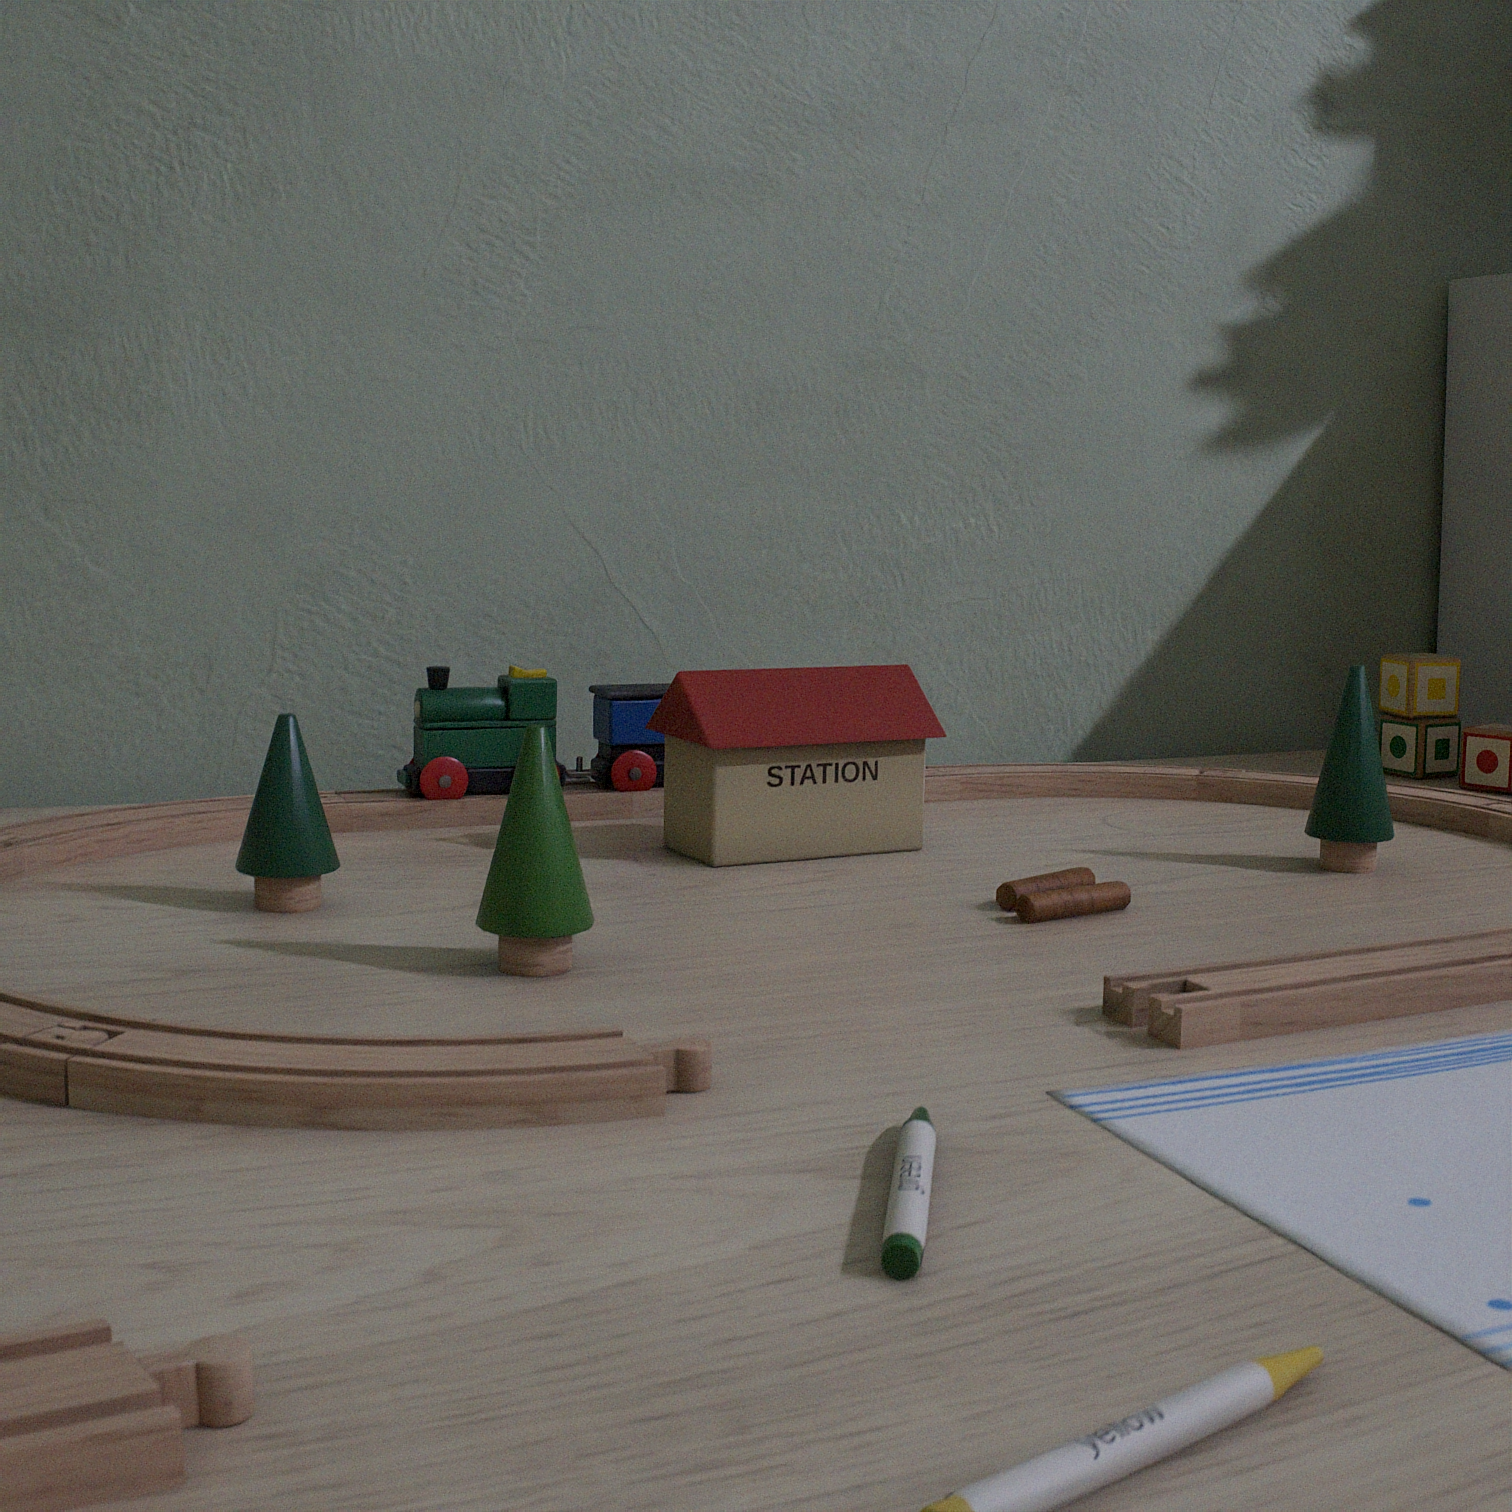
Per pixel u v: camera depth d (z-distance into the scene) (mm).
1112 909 703
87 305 870
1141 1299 357
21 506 863
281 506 916
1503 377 1164
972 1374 325
